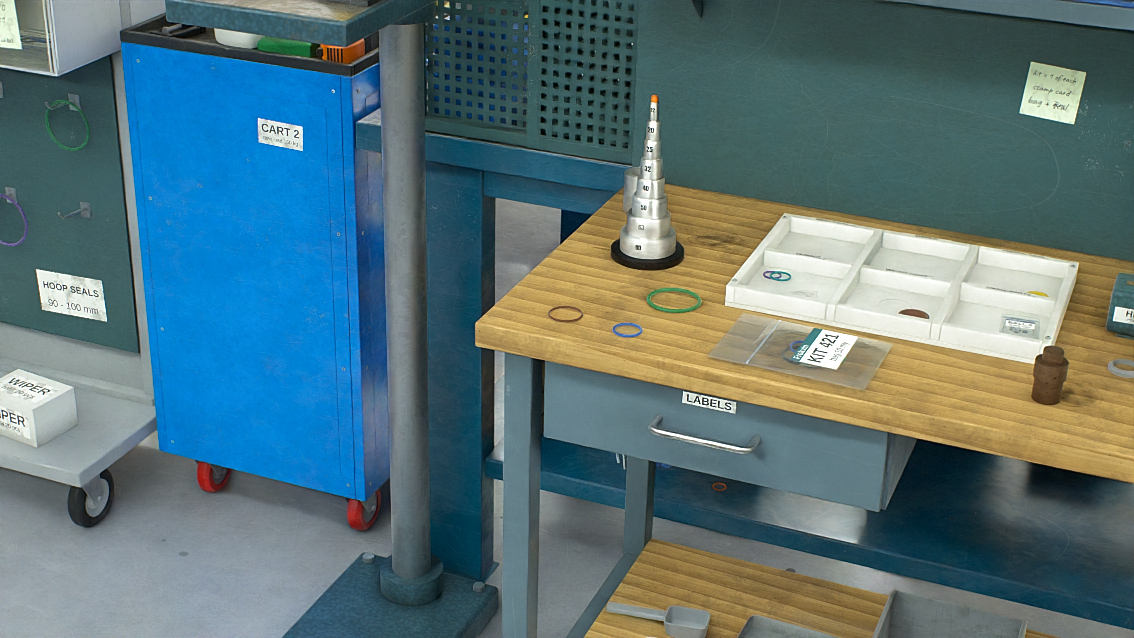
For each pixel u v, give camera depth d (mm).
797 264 2301
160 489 3467
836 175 2501
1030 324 2142
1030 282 2292
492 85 2785
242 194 3015
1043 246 2423
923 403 1980
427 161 2862
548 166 2741
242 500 3436
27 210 3325
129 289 3304
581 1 2633
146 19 3130
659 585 2756
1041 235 2417
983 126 2386
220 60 2919
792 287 2258
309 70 2857
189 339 3202
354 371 3080
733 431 2095
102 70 3114
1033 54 2319
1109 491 3039
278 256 3040
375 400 3151
